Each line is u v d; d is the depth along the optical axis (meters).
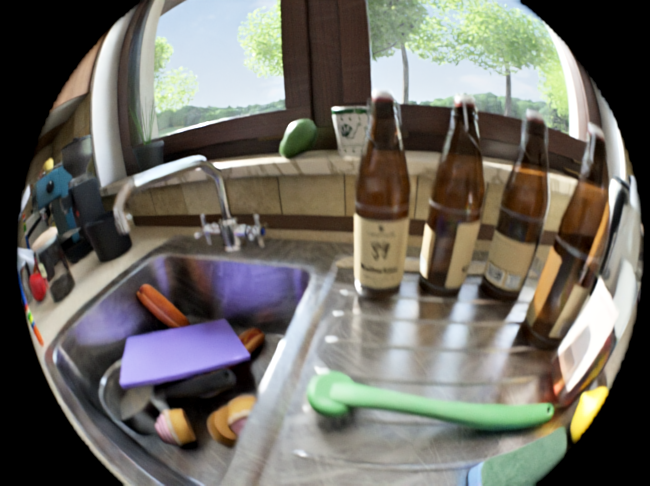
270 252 0.457
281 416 0.188
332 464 0.147
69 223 0.535
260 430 0.171
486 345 0.239
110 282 0.372
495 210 0.447
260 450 0.154
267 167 0.470
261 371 0.410
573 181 0.349
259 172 0.479
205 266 0.459
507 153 0.502
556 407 0.138
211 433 0.258
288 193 0.534
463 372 0.214
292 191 0.530
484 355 0.228
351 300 0.334
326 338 0.275
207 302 0.504
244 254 0.455
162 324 0.479
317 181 0.507
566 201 0.385
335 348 0.261
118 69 0.554
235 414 0.251
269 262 0.424
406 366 0.232
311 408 0.177
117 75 0.567
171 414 0.263
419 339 0.263
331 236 0.511
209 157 0.686
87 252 0.496
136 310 0.411
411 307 0.312
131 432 0.249
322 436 0.172
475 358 0.227
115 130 0.678
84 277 0.395
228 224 0.441
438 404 0.158
